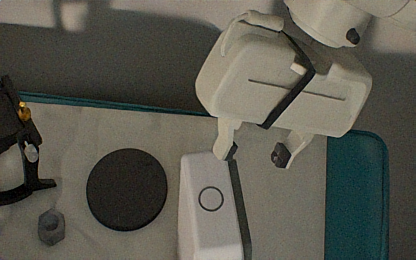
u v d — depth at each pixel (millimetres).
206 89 917
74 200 1177
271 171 1196
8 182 1192
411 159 1471
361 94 1009
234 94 917
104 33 1377
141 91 1451
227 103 918
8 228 1157
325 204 1175
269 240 1144
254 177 1192
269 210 1166
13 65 1451
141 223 1151
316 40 990
